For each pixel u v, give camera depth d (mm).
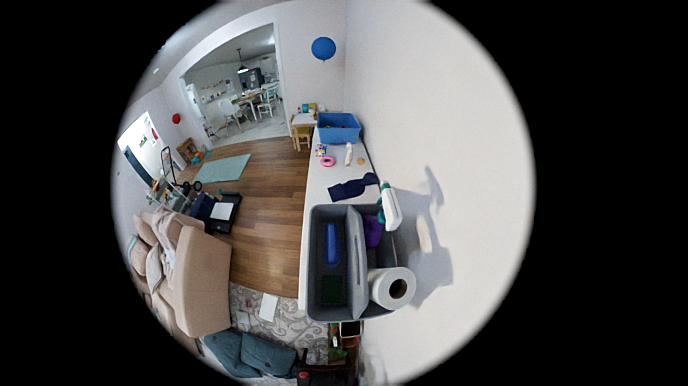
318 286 327
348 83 1135
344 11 412
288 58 1046
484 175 88
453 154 165
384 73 375
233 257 918
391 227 211
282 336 477
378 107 529
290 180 1523
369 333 362
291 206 1301
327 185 588
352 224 315
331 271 360
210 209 1090
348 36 688
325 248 379
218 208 1125
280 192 1413
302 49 950
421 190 291
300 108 1734
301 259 388
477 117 76
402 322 196
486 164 81
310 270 292
